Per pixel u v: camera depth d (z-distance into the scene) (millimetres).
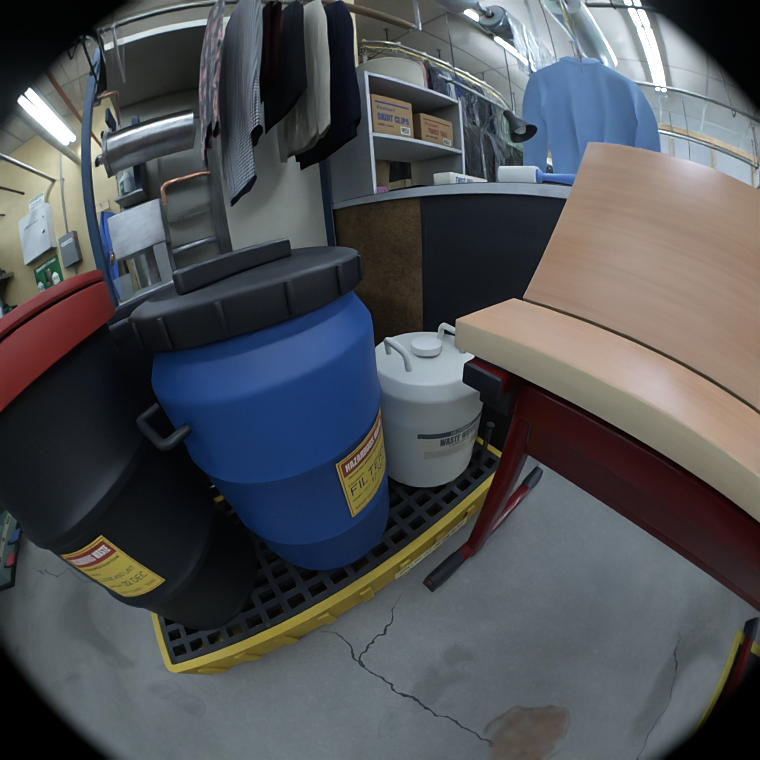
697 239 145
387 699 350
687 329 156
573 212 267
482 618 508
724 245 116
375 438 427
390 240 943
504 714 270
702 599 264
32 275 880
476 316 229
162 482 311
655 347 180
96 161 401
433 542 640
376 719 302
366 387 364
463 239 698
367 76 576
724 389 122
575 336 191
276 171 875
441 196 678
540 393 231
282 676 387
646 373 141
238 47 250
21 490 94
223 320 203
